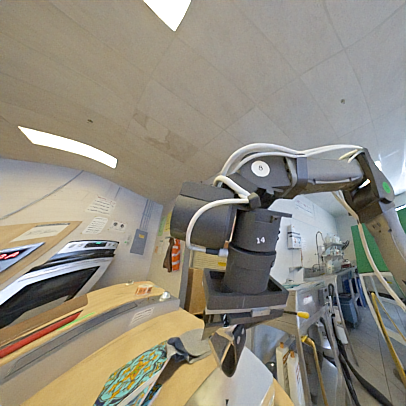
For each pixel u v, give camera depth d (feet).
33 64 4.633
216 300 0.416
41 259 8.345
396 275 0.669
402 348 6.522
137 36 3.785
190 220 0.490
